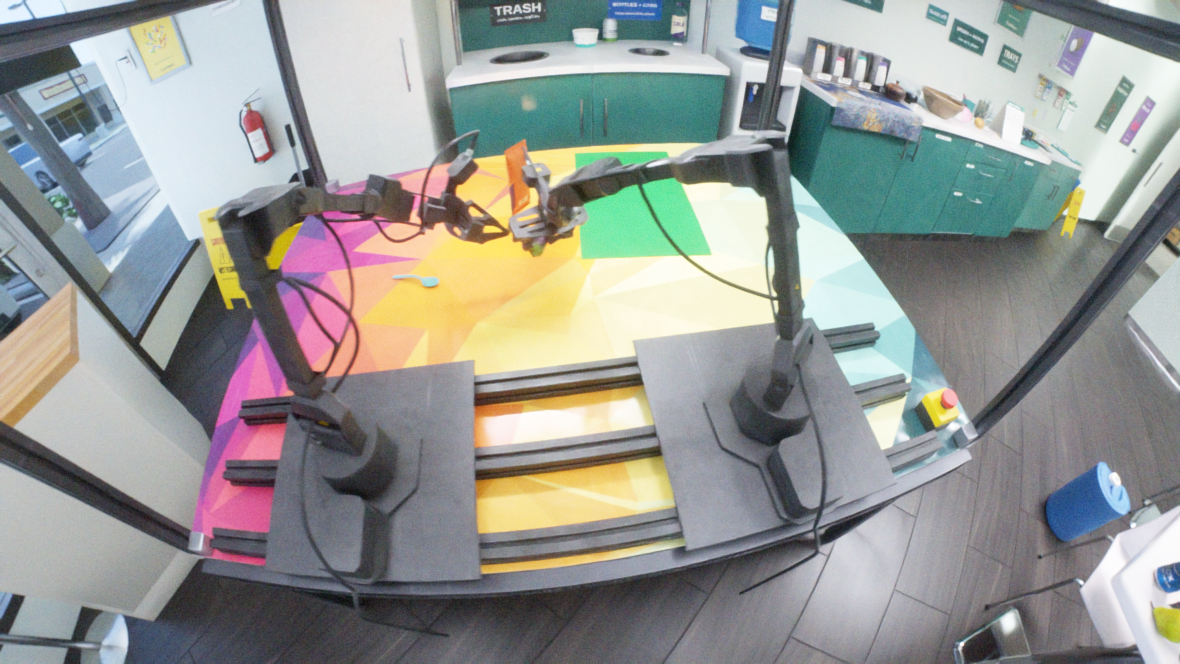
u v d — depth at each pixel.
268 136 1.668
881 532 1.233
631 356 0.768
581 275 0.964
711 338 0.790
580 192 0.649
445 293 0.923
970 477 1.329
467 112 1.471
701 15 1.715
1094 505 0.887
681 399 0.704
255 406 0.669
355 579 0.475
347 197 0.479
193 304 1.901
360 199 0.509
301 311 0.886
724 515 0.575
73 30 0.222
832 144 1.756
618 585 1.171
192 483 0.974
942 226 2.271
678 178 0.488
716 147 0.451
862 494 0.583
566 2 1.579
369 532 0.505
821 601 1.099
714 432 0.663
